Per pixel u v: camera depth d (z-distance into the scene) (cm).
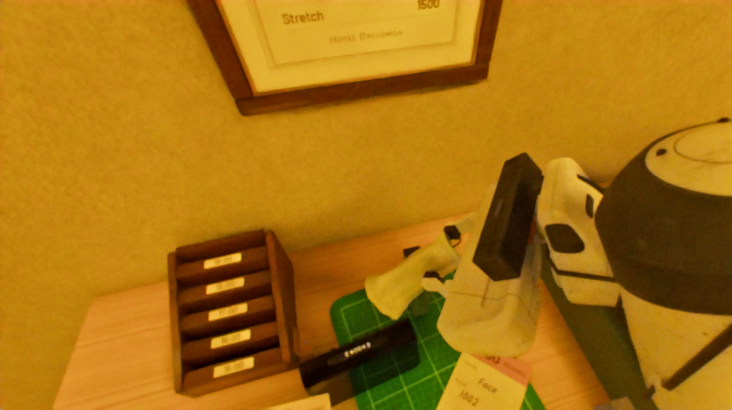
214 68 32.9
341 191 52.2
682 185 12.1
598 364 46.7
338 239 62.1
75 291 52.9
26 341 59.7
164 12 28.3
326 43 32.9
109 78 31.0
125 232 46.2
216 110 36.3
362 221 59.8
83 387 46.6
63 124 33.1
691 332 13.1
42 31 27.2
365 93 38.0
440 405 45.1
